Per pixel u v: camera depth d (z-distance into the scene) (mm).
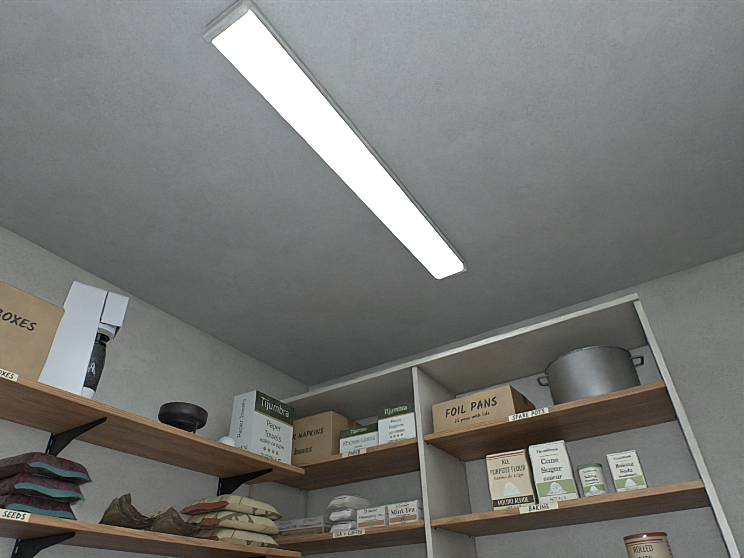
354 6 1105
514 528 1791
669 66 1242
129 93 1269
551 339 1868
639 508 1542
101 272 1905
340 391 2227
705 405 1728
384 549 2137
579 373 1679
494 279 2016
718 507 1266
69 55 1176
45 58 1179
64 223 1669
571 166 1519
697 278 1951
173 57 1192
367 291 2063
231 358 2406
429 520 1686
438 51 1200
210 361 2283
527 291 2096
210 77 1240
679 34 1171
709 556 1521
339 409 2414
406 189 1567
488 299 2140
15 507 1176
